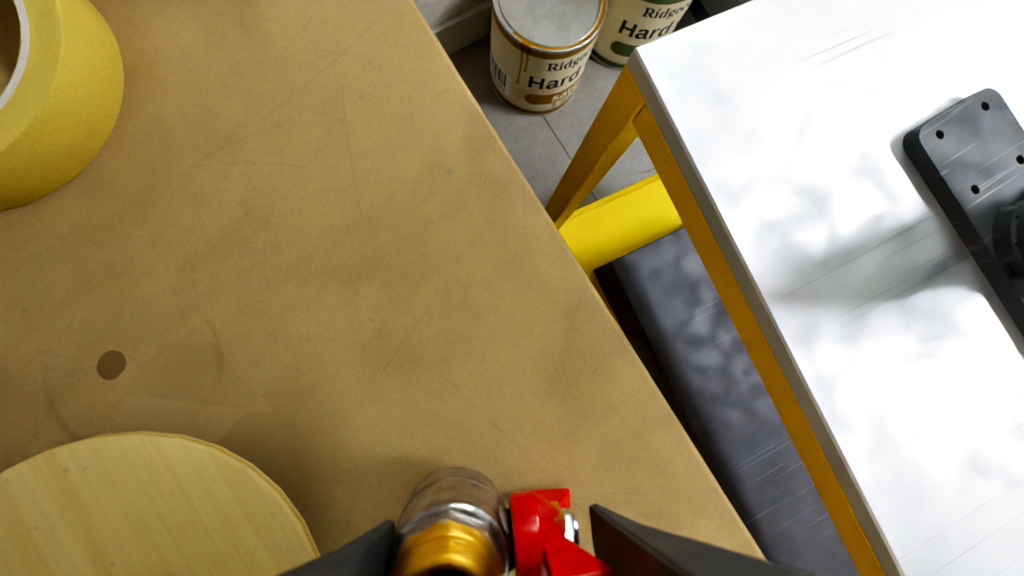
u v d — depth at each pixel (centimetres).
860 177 25.3
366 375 15.3
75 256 14.8
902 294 24.8
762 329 25.1
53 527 12.7
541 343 16.1
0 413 14.1
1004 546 23.7
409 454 15.2
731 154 24.7
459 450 15.3
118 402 14.5
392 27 16.9
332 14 16.7
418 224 16.1
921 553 23.2
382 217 16.0
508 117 96.8
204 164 15.6
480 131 16.7
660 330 61.8
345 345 15.4
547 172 96.3
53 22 13.3
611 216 73.6
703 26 25.4
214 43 16.1
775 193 24.7
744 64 25.4
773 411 62.1
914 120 26.1
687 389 61.3
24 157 13.4
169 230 15.2
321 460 14.9
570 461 15.7
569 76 84.3
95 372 14.5
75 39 13.7
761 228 24.4
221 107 15.9
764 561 7.3
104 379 14.5
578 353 16.2
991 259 24.7
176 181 15.4
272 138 15.9
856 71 26.1
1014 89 27.1
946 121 25.2
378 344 15.5
